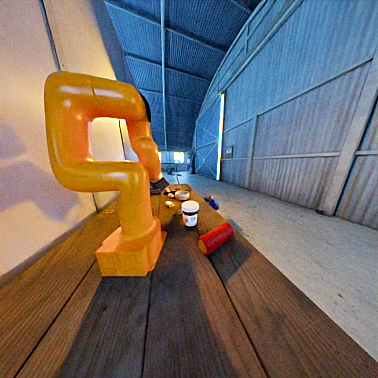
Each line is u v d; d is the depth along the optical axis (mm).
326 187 1605
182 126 7105
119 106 215
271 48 2222
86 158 212
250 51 2544
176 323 155
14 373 119
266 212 1673
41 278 216
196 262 250
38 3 349
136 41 3243
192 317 161
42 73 346
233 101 3501
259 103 2589
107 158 707
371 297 621
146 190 246
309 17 1655
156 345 137
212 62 3937
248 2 2409
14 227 258
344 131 1413
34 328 151
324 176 1610
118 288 198
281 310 169
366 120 1222
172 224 403
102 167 198
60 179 180
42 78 345
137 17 2732
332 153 1487
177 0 2428
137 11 2620
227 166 4070
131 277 217
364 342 466
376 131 1197
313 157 1724
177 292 192
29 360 126
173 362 125
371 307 578
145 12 2637
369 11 1189
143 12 2638
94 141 585
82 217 465
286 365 123
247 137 3017
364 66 1245
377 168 1207
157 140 7486
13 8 286
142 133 324
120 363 124
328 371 120
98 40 701
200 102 5735
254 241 1060
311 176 1754
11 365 123
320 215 1578
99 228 378
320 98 1594
